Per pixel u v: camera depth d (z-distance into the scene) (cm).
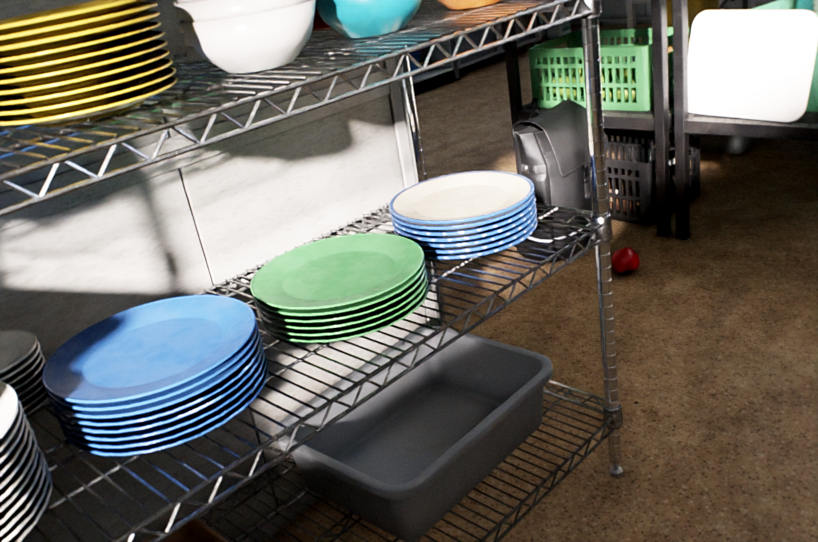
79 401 84.3
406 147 159.3
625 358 191.9
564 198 238.4
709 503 143.8
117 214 119.4
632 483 151.7
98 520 127.0
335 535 128.4
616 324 207.4
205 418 89.1
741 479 148.1
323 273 113.7
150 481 132.4
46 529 120.9
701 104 234.1
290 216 142.4
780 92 214.9
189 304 104.3
